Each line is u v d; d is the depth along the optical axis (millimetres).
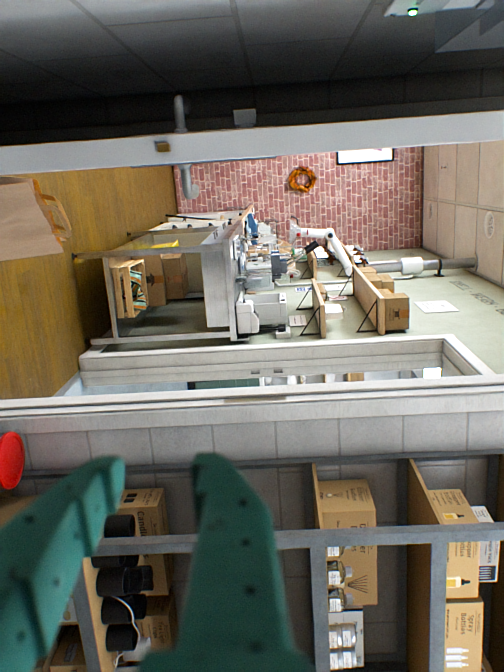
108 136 1712
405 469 1994
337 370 3153
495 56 1465
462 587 1729
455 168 5216
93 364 3180
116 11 867
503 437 1970
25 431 1993
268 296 3670
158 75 1406
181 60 1249
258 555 86
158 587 1997
